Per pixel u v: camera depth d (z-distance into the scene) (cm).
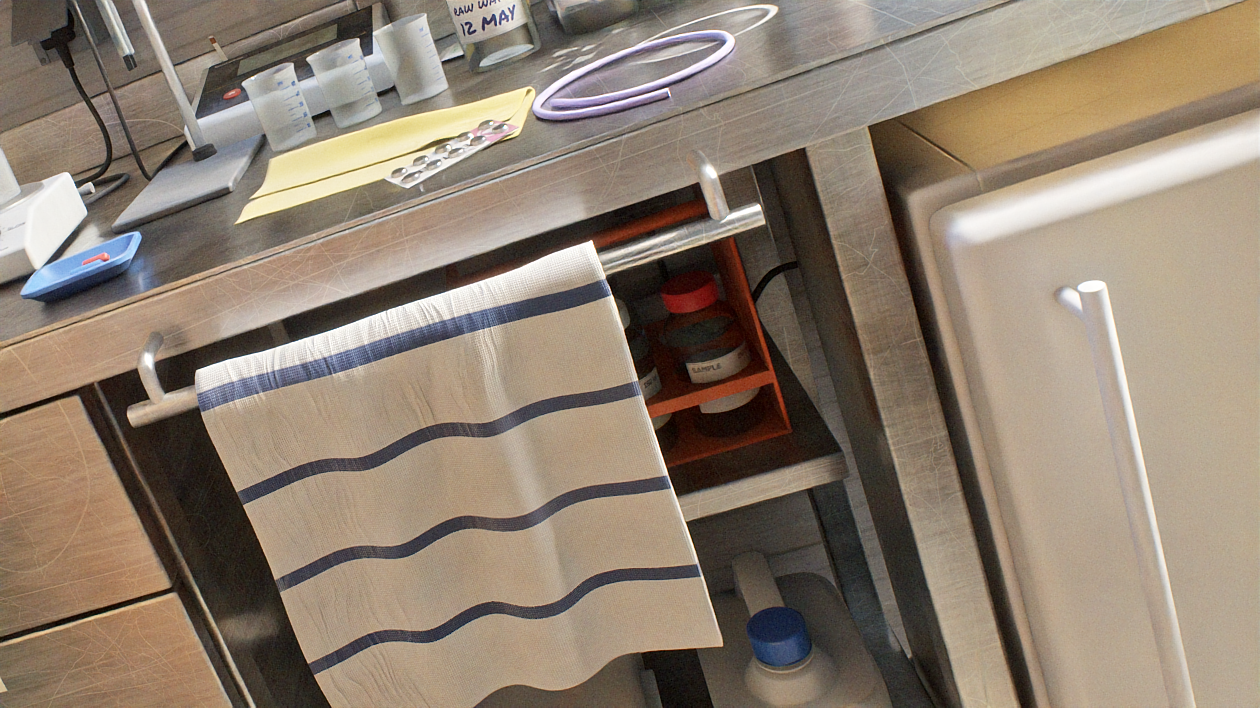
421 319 65.9
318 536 70.7
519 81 87.1
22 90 127.0
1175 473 65.8
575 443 67.6
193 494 91.4
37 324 74.4
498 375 65.9
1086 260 62.5
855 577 128.9
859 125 64.8
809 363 121.5
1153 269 62.3
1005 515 71.0
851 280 70.9
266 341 123.2
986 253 62.8
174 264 75.4
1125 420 60.5
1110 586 68.4
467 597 71.5
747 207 63.1
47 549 79.5
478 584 71.4
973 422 72.8
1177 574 67.8
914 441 73.9
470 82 93.6
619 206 67.5
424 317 65.9
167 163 112.4
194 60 122.5
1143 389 64.4
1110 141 66.6
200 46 123.7
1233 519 66.4
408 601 70.4
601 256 64.6
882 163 74.2
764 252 118.1
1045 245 62.4
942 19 62.6
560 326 65.1
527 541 68.3
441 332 65.7
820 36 67.8
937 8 64.2
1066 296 62.0
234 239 75.5
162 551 79.9
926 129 76.7
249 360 68.4
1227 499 66.1
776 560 137.1
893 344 72.0
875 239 70.0
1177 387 64.2
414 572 69.8
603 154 66.6
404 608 70.8
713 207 63.0
